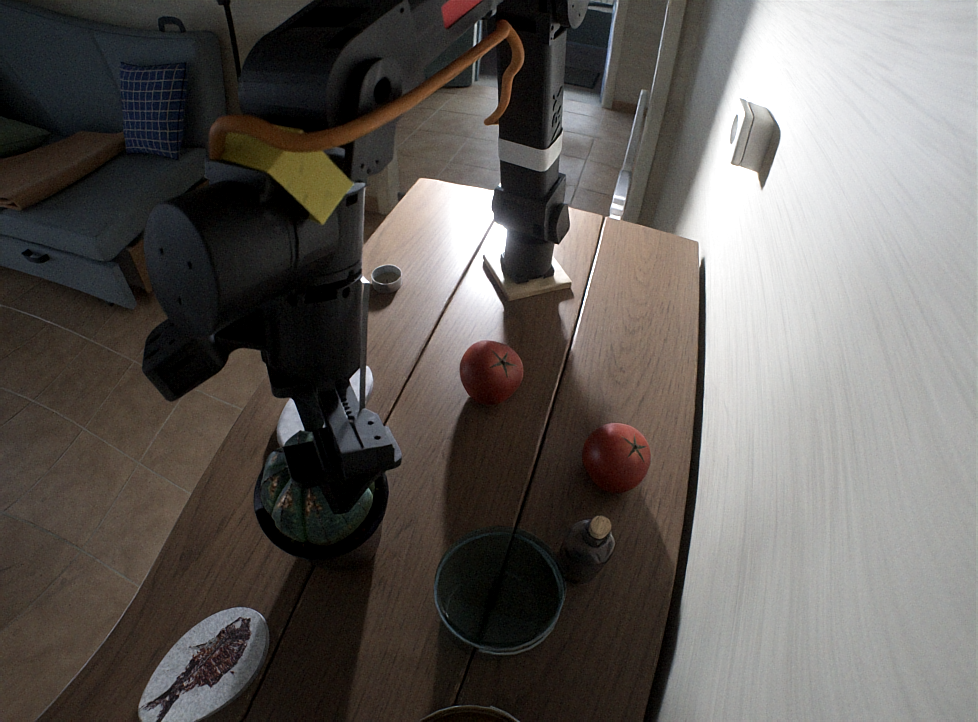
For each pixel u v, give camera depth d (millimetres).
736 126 519
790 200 388
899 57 231
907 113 212
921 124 200
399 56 211
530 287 642
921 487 155
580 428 522
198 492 445
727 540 358
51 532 1162
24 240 1665
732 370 480
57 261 1665
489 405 536
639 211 1844
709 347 599
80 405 1462
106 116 1942
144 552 1164
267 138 174
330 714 325
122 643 337
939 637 134
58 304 1797
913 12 233
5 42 1831
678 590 432
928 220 183
